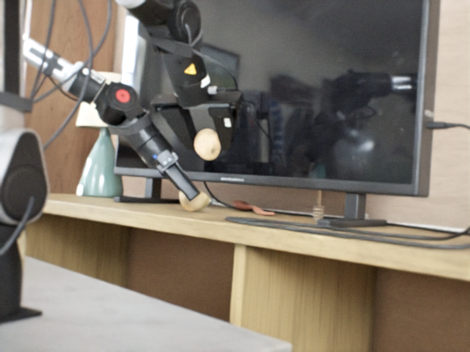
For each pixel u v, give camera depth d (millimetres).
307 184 972
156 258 1495
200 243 1397
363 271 1053
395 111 876
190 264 1414
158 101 904
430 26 859
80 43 1640
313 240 705
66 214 1052
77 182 1649
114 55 1745
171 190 1542
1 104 538
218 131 901
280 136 1014
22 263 567
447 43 1081
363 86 915
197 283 1395
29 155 548
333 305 974
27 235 1339
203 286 1381
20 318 549
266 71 1044
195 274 1401
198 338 530
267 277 828
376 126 895
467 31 1058
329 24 964
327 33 965
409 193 854
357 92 921
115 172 1311
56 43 1581
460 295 990
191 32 802
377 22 906
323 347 954
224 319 1331
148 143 1018
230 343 521
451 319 997
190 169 1155
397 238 750
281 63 1024
